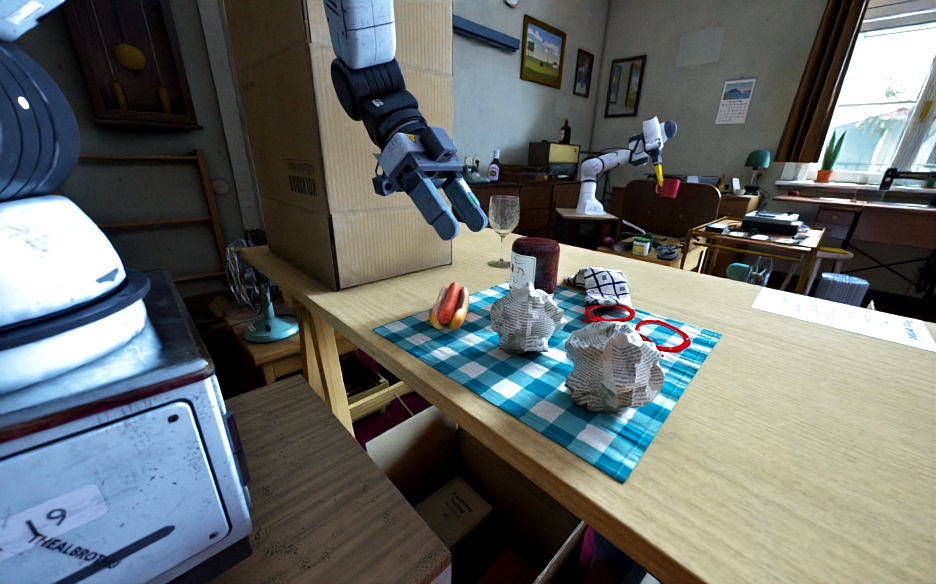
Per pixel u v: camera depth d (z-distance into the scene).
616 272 0.650
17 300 0.185
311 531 0.363
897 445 0.313
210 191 1.762
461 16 2.549
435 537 0.362
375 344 0.449
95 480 0.202
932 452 0.306
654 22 3.482
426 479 0.976
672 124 2.024
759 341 0.491
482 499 0.942
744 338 0.498
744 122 3.181
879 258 2.798
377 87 0.437
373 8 0.371
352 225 0.599
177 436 0.224
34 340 0.186
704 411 0.347
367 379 1.531
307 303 0.596
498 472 0.920
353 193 0.584
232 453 0.262
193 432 0.229
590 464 0.282
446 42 0.628
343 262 0.606
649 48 3.563
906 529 0.239
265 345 1.040
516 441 0.303
